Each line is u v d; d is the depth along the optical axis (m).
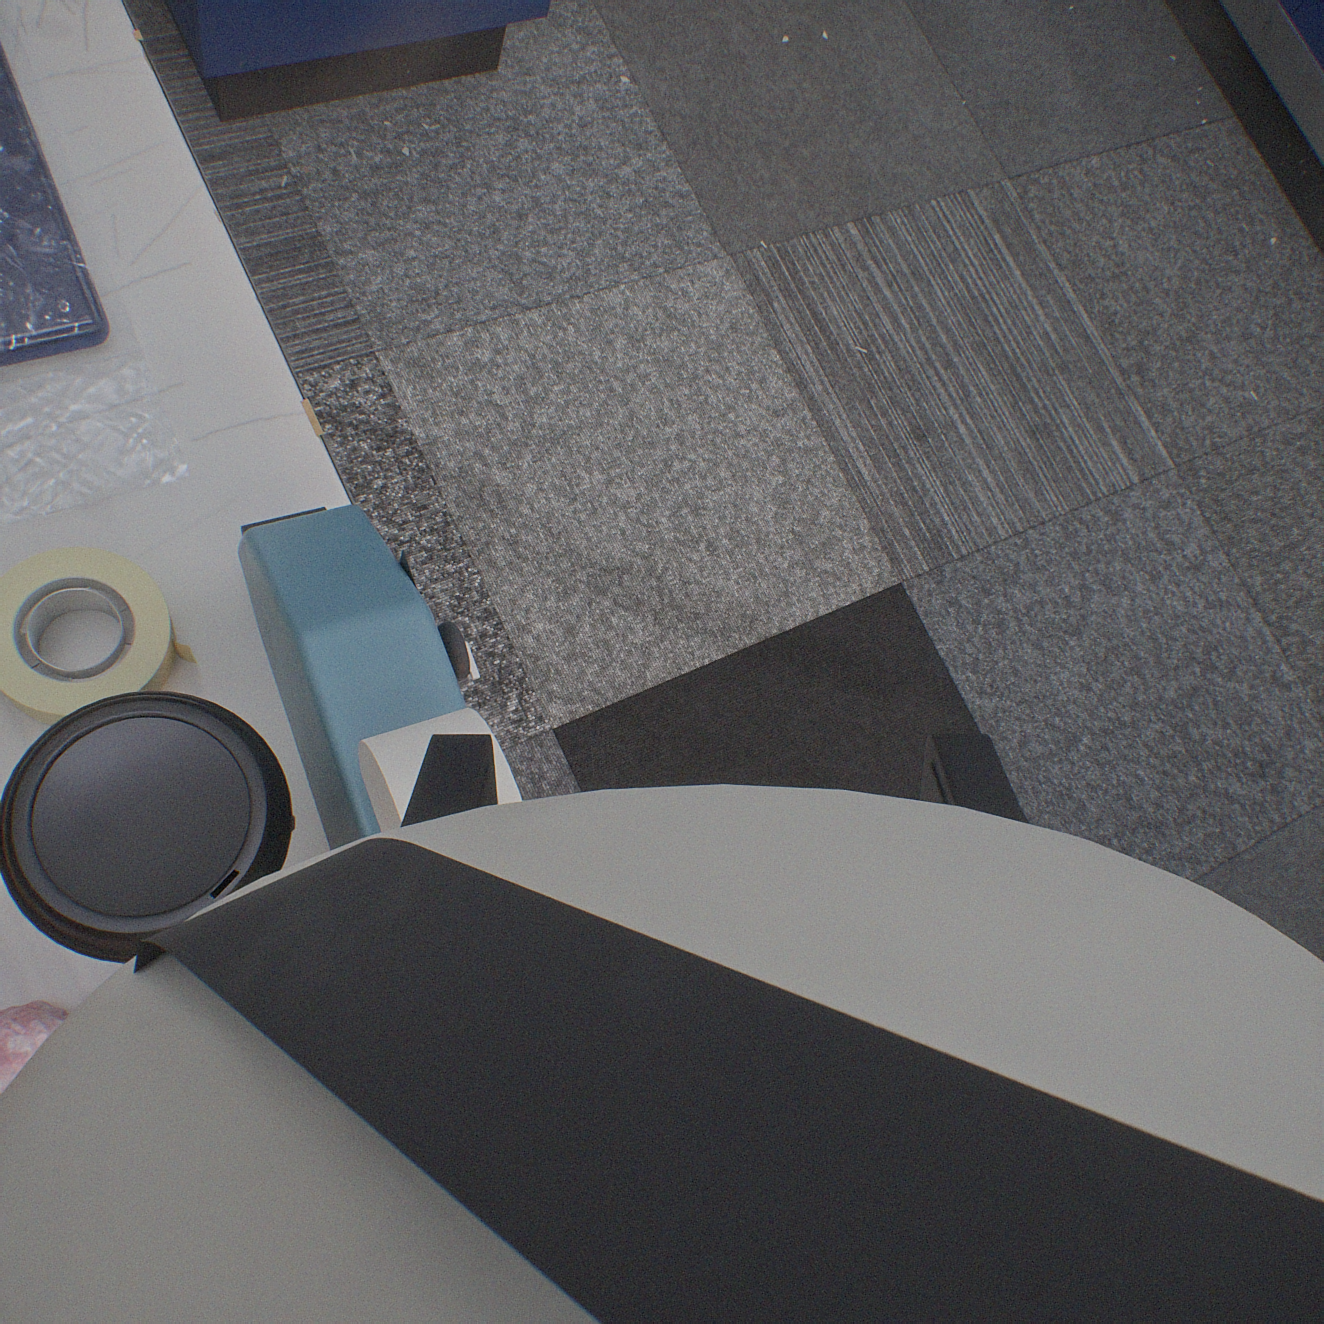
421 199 1.528
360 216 1.497
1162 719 1.607
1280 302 1.904
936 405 1.657
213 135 1.473
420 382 1.453
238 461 0.427
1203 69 2.017
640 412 1.524
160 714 0.292
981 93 1.857
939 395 1.663
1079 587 1.633
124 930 0.275
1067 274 1.796
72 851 0.280
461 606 1.384
